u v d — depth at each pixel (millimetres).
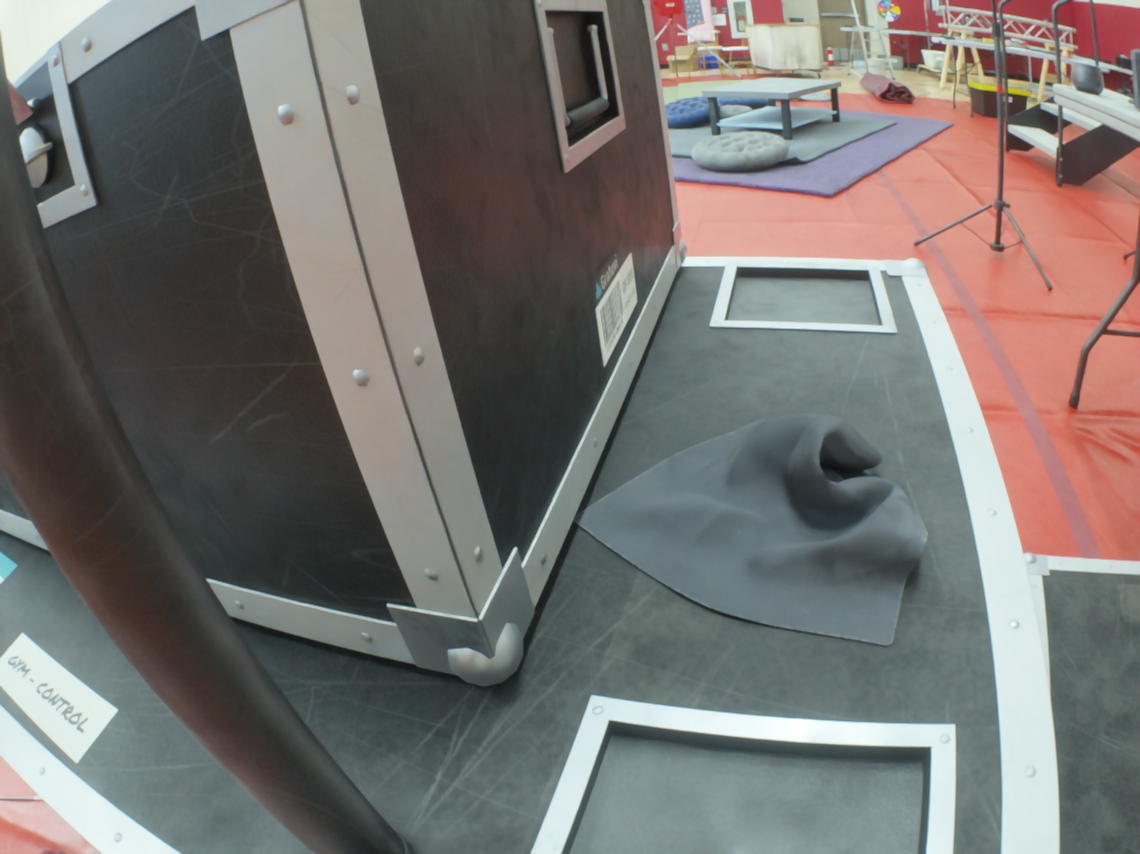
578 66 419
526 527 330
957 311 1727
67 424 108
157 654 135
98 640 368
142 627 130
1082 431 1180
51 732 298
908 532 314
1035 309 1674
